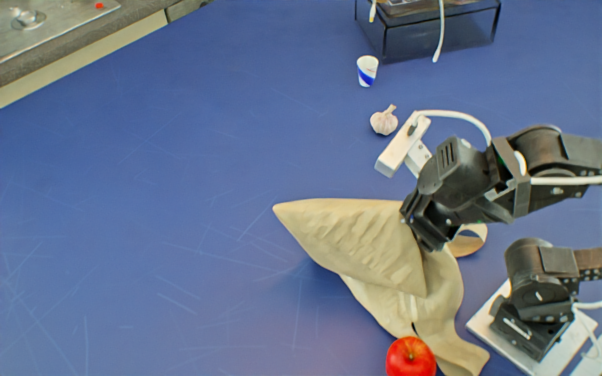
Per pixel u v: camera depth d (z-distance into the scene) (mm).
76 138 1307
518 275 786
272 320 965
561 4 1565
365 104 1329
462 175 641
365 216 841
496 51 1438
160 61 1492
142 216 1137
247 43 1525
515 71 1380
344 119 1298
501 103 1304
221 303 993
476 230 1007
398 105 1320
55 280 1046
